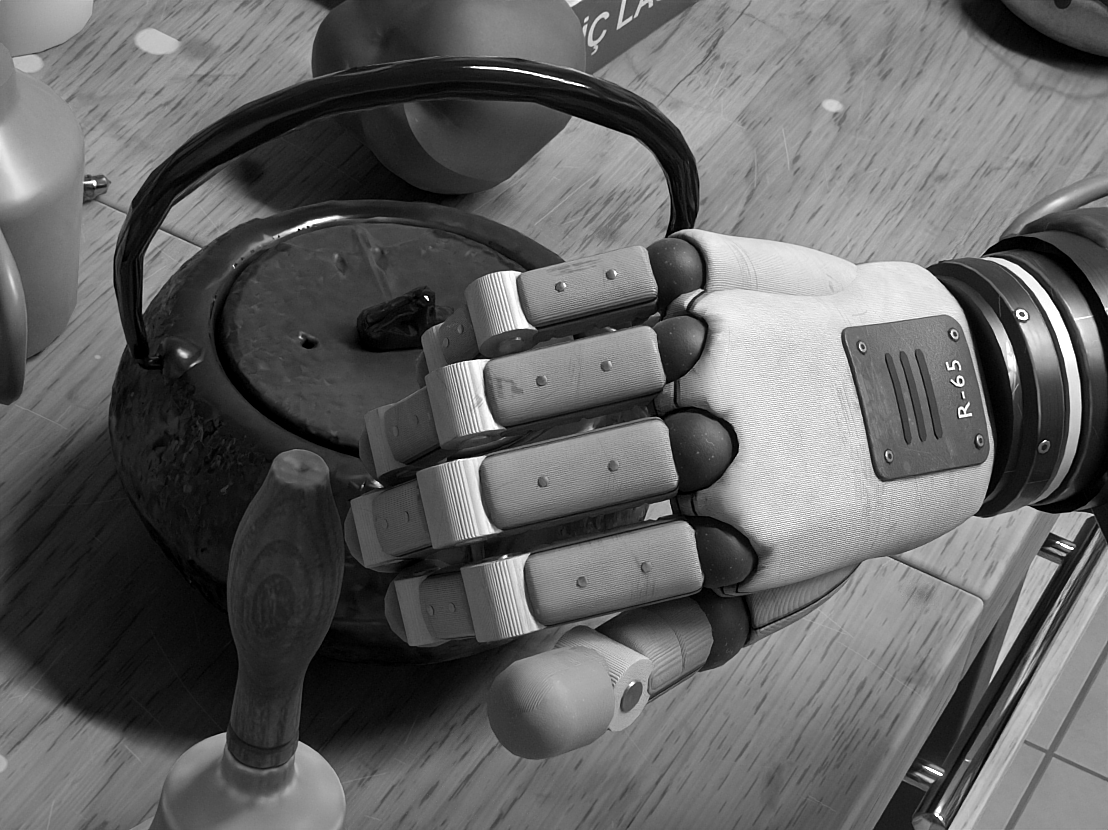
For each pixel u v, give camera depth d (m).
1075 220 0.728
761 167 1.061
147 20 1.073
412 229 0.873
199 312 0.833
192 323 0.829
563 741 0.621
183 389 0.813
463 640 0.819
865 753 0.862
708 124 1.075
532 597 0.635
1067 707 2.146
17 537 0.877
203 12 1.081
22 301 0.869
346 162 1.029
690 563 0.637
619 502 0.637
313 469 0.681
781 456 0.644
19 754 0.817
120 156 1.014
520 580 0.636
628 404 0.645
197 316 0.832
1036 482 0.704
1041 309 0.701
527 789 0.834
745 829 0.835
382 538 0.655
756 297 0.659
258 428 0.802
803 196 1.052
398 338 0.832
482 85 0.783
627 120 0.805
